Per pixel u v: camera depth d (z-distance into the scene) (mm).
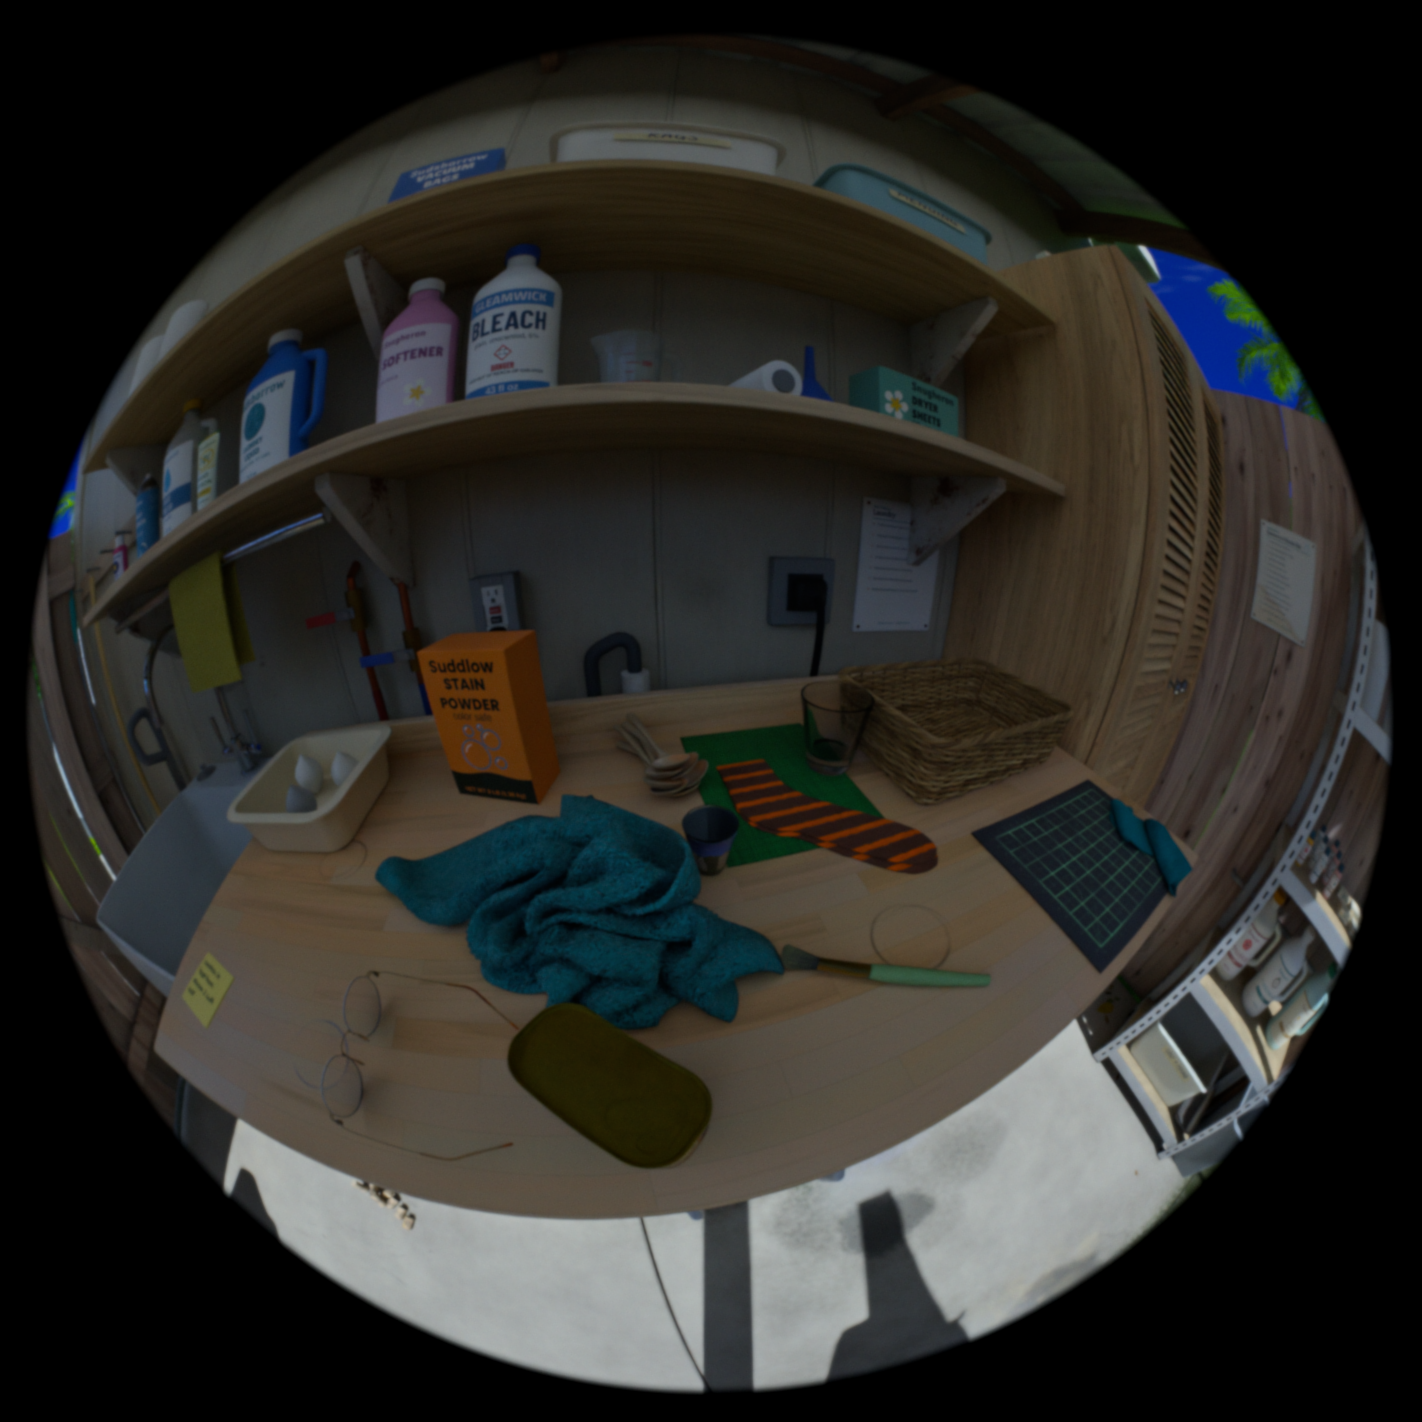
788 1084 188
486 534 544
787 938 298
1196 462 284
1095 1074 506
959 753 393
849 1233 346
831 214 230
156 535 197
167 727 407
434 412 258
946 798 452
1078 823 374
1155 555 329
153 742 388
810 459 607
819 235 282
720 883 354
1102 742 471
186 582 227
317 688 551
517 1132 144
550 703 581
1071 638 515
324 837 314
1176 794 688
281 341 173
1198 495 314
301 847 312
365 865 328
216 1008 104
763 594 700
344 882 300
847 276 380
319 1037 150
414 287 228
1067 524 471
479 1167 113
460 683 384
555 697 691
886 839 391
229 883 235
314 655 526
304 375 230
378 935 257
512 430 344
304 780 381
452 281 299
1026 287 306
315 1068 124
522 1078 132
